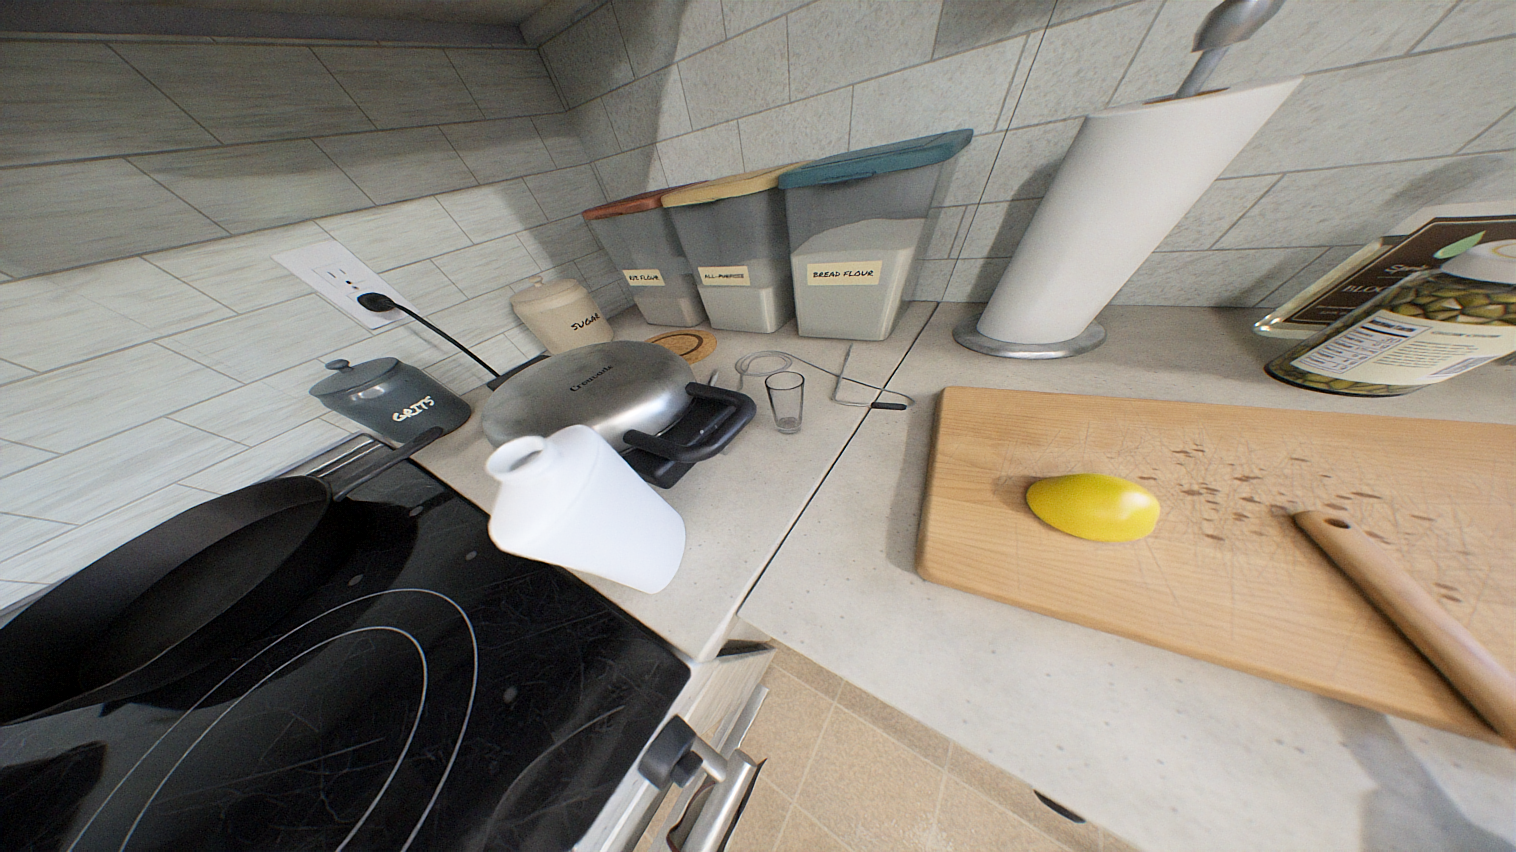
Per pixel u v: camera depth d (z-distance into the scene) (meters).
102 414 0.330
